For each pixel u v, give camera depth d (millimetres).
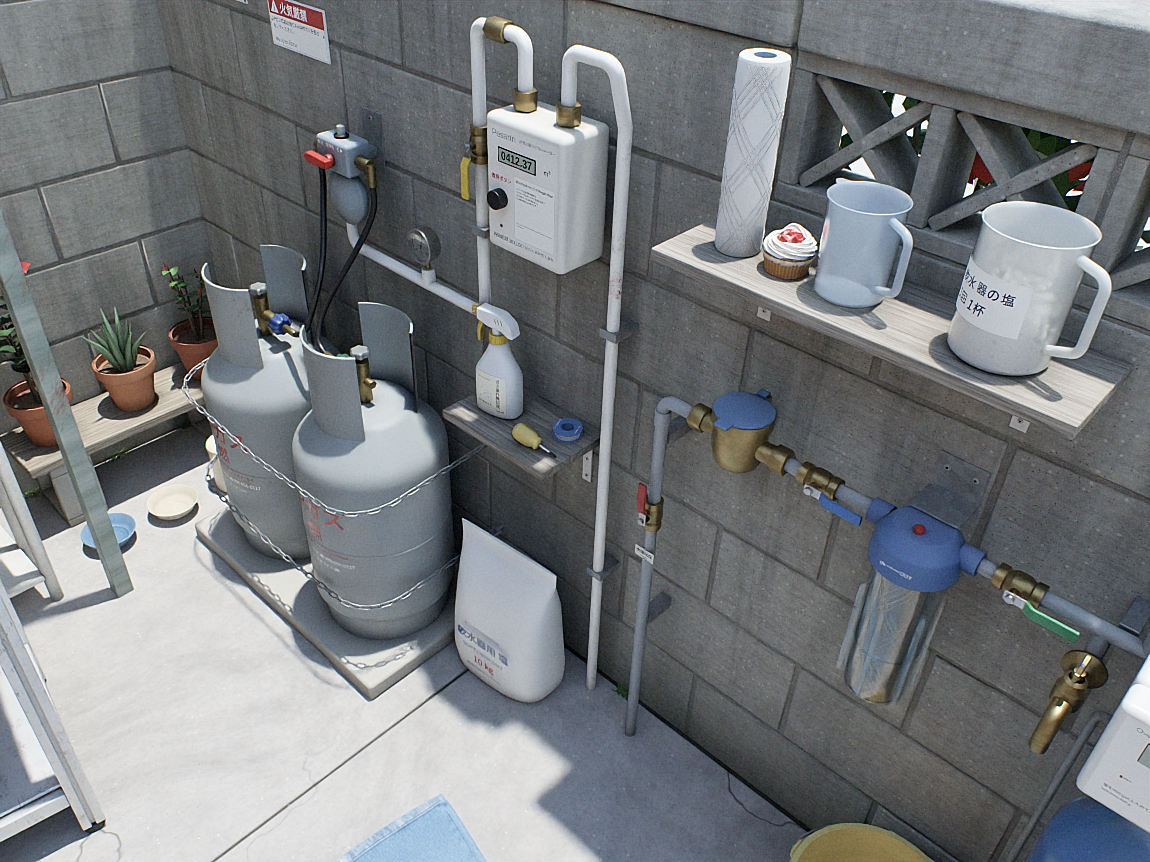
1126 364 1062
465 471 2191
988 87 1033
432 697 2085
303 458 1894
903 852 1582
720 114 1303
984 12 1004
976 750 1468
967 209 1135
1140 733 927
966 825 1550
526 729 2020
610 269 1501
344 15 1788
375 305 1911
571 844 1816
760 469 1534
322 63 1902
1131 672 1227
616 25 1362
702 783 1929
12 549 2278
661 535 1786
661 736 2016
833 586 1532
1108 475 1138
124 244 2472
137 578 2337
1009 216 1033
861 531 1442
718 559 1701
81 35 2182
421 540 1999
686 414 1474
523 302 1778
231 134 2286
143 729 1993
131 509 2537
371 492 1866
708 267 1222
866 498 1311
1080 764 1343
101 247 2428
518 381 1747
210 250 2652
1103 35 938
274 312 2203
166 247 2556
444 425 2023
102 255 2438
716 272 1212
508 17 1500
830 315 1131
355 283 2176
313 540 2011
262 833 1816
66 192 2306
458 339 1981
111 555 2215
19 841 1789
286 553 2327
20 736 1799
